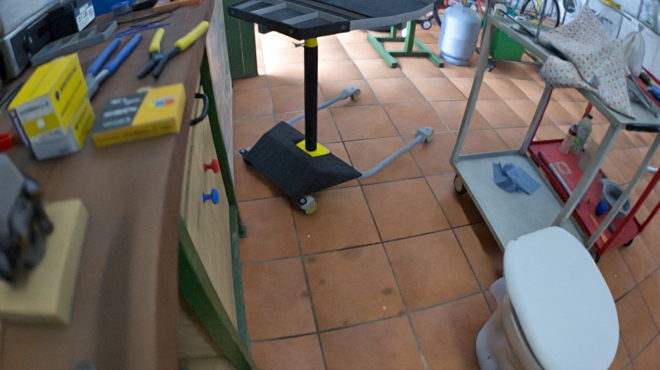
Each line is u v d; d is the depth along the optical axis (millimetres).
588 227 1182
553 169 1404
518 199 1297
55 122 241
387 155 1656
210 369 778
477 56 2596
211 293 504
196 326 642
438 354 994
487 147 1727
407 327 1069
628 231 1152
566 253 739
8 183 142
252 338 1040
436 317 1089
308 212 1385
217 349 756
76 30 550
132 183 254
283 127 1612
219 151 1018
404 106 1963
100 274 195
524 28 911
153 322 177
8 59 402
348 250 1286
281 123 1646
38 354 147
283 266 1235
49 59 484
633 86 761
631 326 936
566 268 707
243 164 1602
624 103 604
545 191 1331
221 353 781
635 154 1795
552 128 1908
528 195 1313
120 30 538
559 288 672
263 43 2593
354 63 2342
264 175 1553
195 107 759
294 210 1416
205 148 805
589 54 675
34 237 171
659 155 1827
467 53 2305
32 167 269
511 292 701
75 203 213
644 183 1573
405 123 1844
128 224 226
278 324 1079
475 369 944
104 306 179
